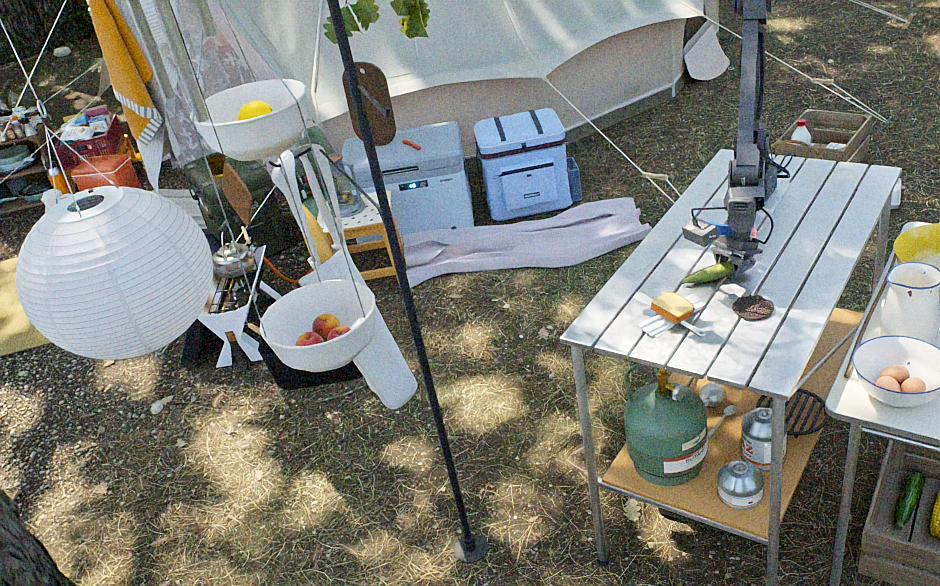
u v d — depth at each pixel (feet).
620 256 11.722
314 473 9.054
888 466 7.599
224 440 9.735
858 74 15.717
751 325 5.890
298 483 8.964
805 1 19.796
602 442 8.751
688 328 5.982
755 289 6.239
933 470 7.615
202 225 14.635
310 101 13.456
